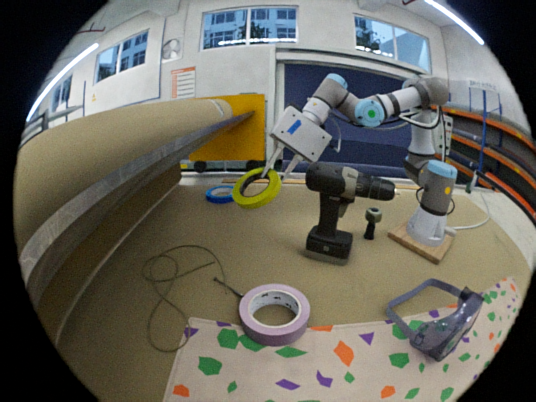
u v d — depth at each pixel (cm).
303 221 65.5
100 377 16.2
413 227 54.3
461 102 291.8
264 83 354.1
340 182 40.8
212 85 355.0
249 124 90.2
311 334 32.1
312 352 28.8
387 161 211.3
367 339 30.0
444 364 20.6
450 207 75.1
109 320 28.9
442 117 45.4
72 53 229.3
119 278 39.7
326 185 42.3
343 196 42.7
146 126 26.7
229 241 55.9
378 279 43.1
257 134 92.0
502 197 91.7
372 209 54.0
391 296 38.3
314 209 72.4
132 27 276.2
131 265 44.3
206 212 69.5
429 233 49.0
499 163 209.7
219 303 37.8
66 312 23.2
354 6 270.5
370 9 262.0
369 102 41.4
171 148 22.0
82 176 14.8
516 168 132.0
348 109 51.4
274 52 196.3
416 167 55.2
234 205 74.2
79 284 30.3
